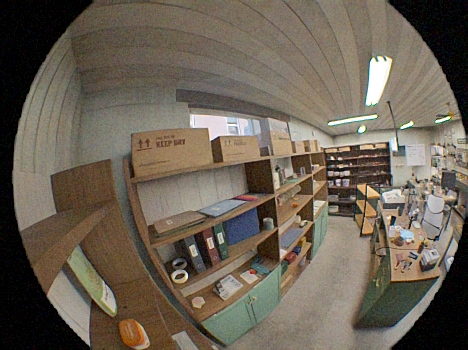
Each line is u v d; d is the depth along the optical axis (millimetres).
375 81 579
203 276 585
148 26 206
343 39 320
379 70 406
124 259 298
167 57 474
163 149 529
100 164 278
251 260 1193
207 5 202
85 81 241
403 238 504
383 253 630
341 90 1018
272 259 1148
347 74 692
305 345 412
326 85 971
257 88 1090
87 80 249
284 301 1183
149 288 280
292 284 1382
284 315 948
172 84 761
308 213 1742
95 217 136
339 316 606
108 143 523
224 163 719
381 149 2056
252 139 901
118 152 575
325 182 2196
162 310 331
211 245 674
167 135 538
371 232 1656
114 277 243
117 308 132
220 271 983
